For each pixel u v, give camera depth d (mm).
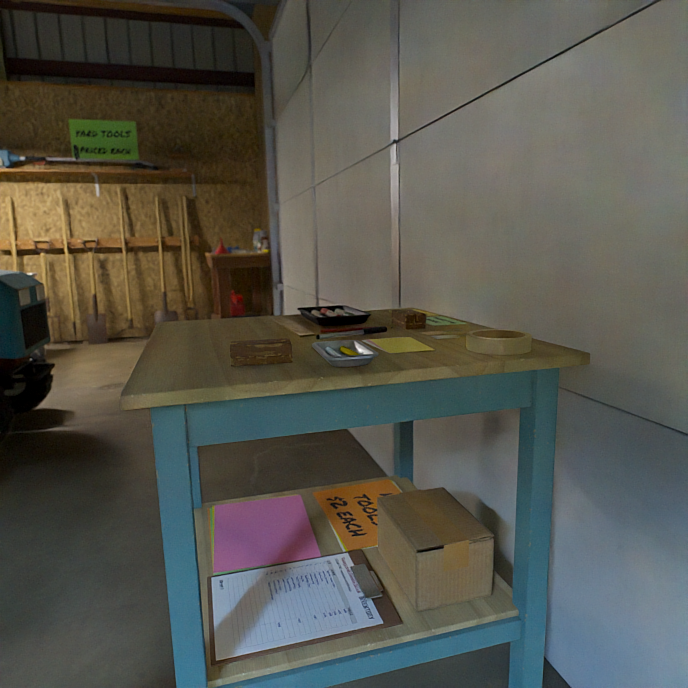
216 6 3722
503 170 1122
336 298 2550
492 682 1062
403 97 1602
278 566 1030
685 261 723
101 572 1462
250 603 925
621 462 862
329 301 2719
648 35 753
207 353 854
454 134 1315
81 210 5112
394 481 1400
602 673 941
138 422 2744
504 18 1080
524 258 1074
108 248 5234
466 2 1217
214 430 692
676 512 767
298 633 850
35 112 4871
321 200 2692
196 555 707
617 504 877
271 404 707
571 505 990
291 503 1285
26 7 4799
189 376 700
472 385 786
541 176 1003
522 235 1075
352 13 2012
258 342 776
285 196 3693
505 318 1157
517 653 912
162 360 808
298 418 721
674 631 785
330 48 2337
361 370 710
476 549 908
